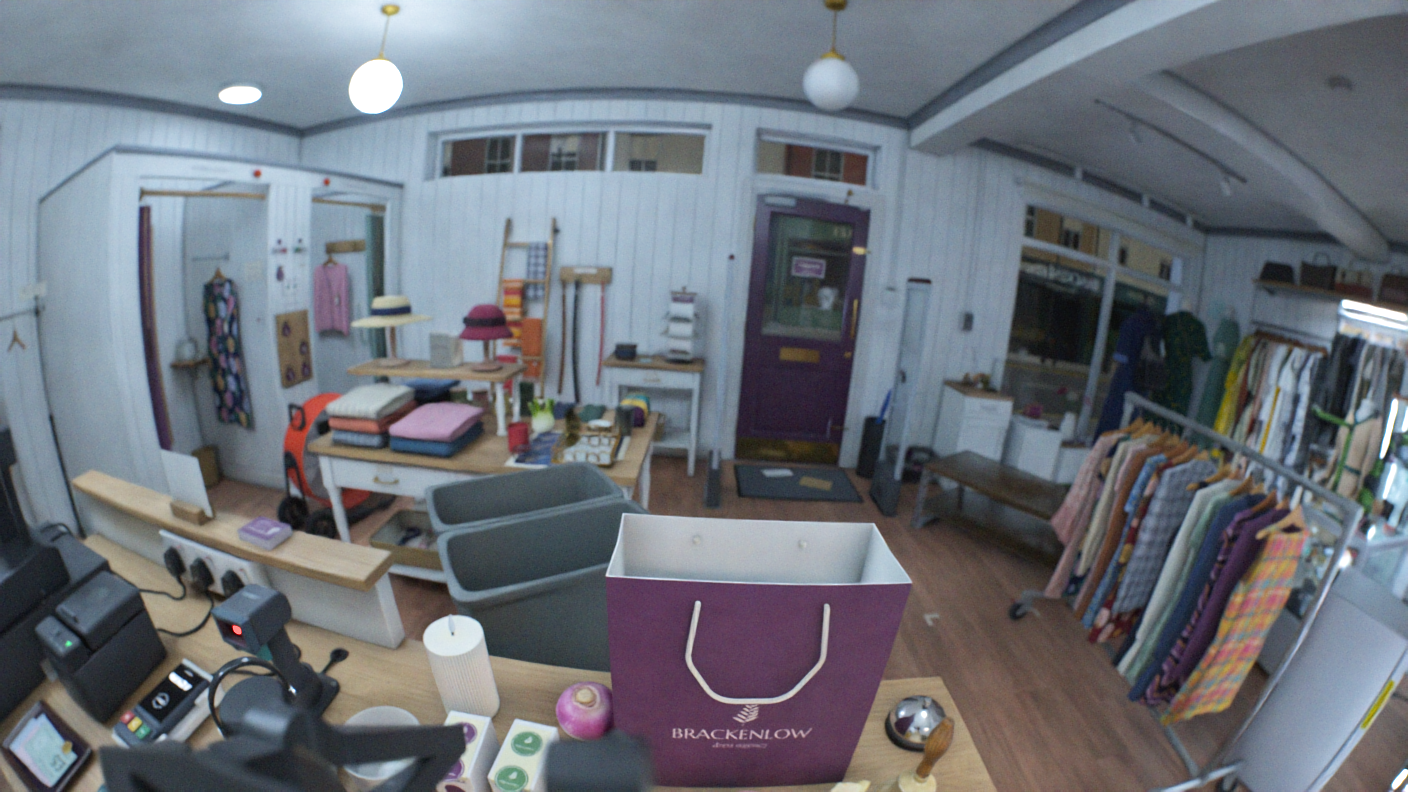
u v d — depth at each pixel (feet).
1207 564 3.633
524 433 5.716
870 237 11.598
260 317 7.494
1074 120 7.776
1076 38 4.424
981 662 6.232
